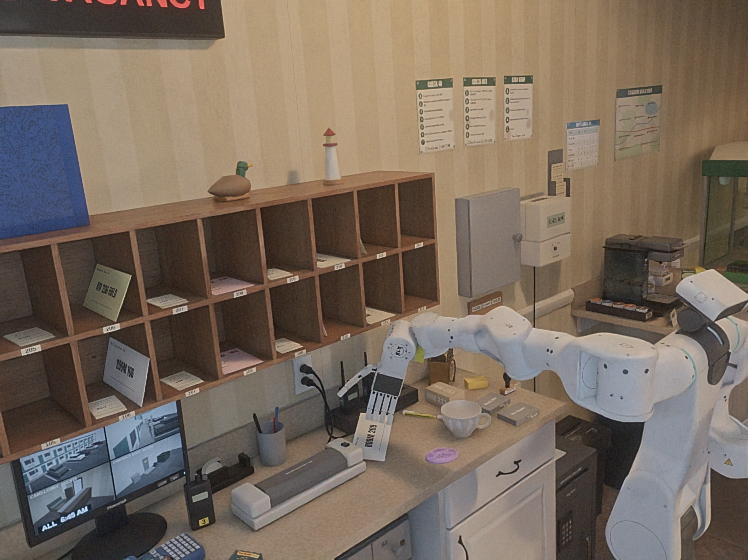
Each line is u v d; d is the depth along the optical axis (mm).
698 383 1310
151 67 1544
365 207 1909
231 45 1672
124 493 1516
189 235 1462
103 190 1511
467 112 2304
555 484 2342
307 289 1695
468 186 2371
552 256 2572
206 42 1626
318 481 1665
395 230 1835
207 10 1570
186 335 1595
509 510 2005
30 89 1384
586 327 3048
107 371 1546
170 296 1499
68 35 1385
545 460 2097
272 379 1910
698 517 1538
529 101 2533
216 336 1493
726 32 3623
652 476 1413
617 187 3089
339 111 1931
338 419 1983
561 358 1338
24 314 1432
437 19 2144
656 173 3329
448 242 2342
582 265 2982
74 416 1376
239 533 1545
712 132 3701
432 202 1911
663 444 1428
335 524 1551
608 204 3057
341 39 1898
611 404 1253
